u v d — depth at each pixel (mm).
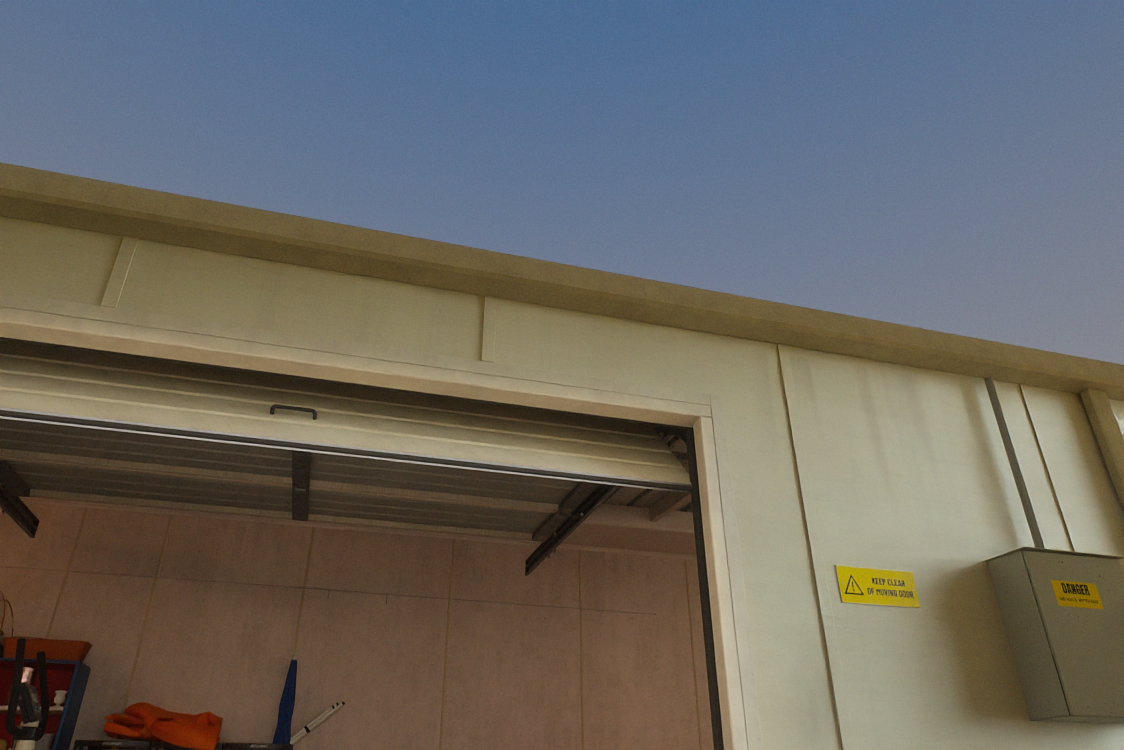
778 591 2622
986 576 2898
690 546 5831
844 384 3143
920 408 3201
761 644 2515
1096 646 2675
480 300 2829
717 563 2601
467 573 5500
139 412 2462
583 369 2817
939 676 2645
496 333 2783
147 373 2765
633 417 2873
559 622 5524
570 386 2767
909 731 2520
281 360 2506
